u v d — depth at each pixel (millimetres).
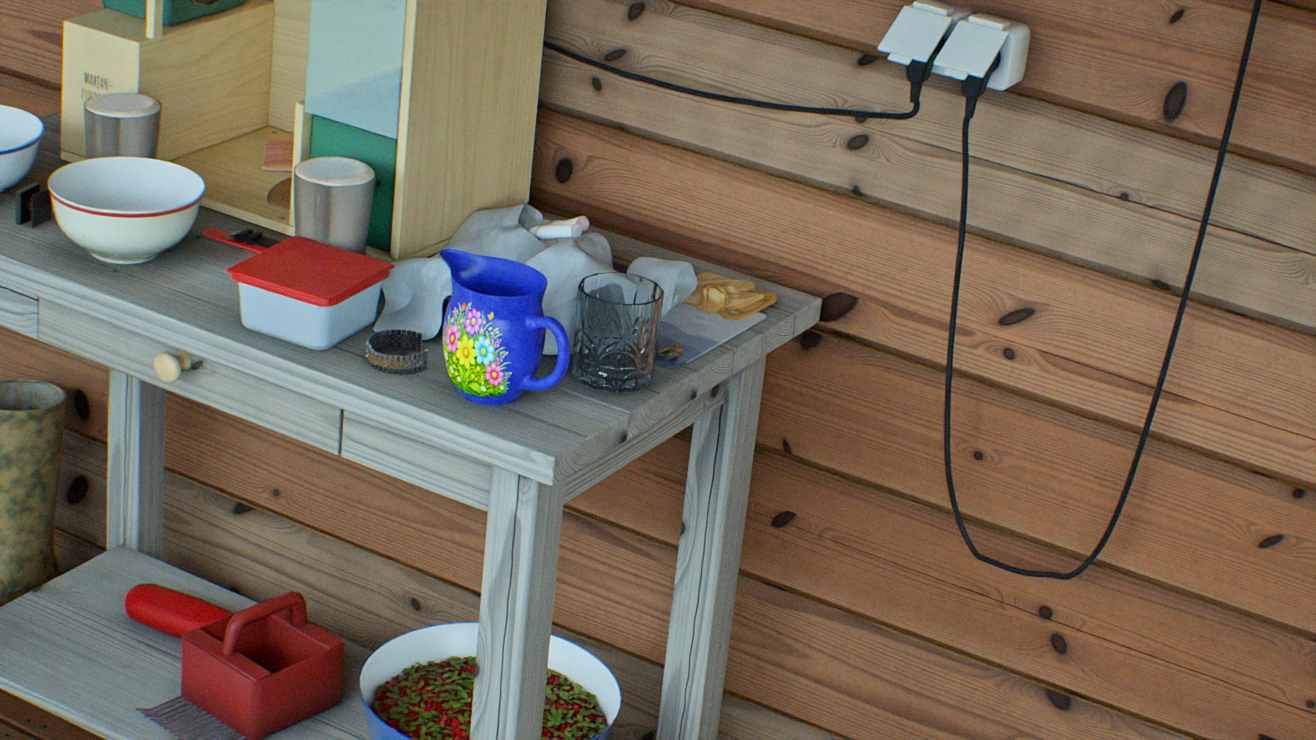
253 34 3063
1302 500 2667
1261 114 2558
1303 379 2621
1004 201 2734
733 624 3085
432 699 2942
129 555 3384
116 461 3369
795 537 3002
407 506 3292
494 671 2581
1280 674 2734
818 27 2784
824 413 2930
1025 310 2761
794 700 3074
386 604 3363
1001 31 2618
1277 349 2626
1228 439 2684
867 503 2939
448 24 2733
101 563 3355
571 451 2434
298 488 3380
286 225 2850
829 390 2917
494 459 2445
